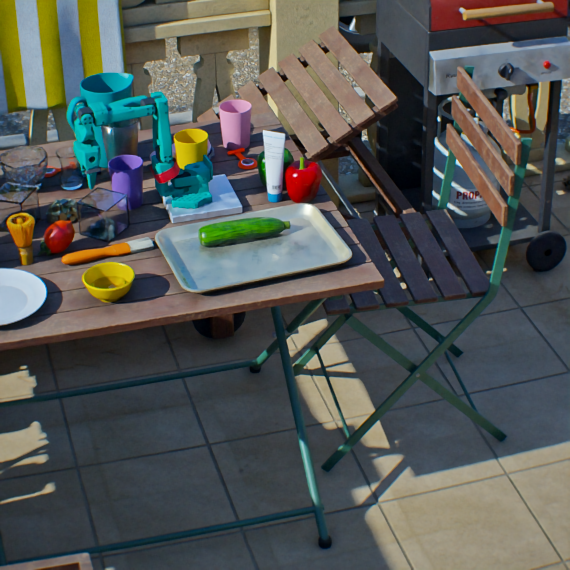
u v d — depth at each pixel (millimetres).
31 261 2740
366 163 4087
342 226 2855
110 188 3020
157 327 3840
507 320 3833
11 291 2640
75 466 3303
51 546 3044
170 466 3302
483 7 3600
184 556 3017
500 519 3099
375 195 4274
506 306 3897
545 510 3119
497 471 3254
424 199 3842
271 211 2876
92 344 3769
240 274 2692
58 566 1261
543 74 3691
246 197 2972
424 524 3095
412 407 3493
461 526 3084
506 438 3366
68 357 3715
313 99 3779
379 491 3204
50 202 2972
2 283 2662
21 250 2719
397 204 3860
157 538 2966
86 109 2757
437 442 3362
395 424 3432
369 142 4463
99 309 2592
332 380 3605
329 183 4349
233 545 3048
